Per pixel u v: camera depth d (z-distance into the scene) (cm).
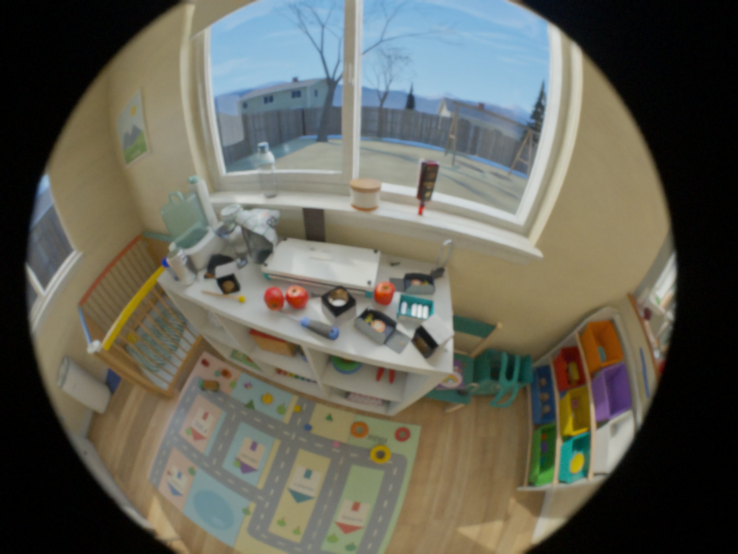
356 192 57.3
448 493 58.2
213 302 55.2
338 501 59.6
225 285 57.3
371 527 47.4
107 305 87.1
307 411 96.0
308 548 35.0
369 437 86.3
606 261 39.0
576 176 30.7
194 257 60.2
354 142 57.4
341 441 84.7
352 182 58.2
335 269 58.5
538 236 49.9
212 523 33.2
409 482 66.9
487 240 53.8
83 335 57.6
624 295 39.2
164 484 40.0
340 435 87.1
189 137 56.2
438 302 57.1
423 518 48.9
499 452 69.2
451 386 81.3
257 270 65.6
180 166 67.1
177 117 48.3
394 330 50.5
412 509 54.3
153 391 77.3
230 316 53.9
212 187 80.9
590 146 21.4
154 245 121.9
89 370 56.9
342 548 36.5
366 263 60.5
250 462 70.4
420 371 44.5
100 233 73.1
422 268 67.4
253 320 51.6
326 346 47.4
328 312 49.4
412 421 92.5
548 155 36.3
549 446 54.2
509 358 92.5
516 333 84.1
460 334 96.2
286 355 81.1
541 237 49.6
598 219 33.3
